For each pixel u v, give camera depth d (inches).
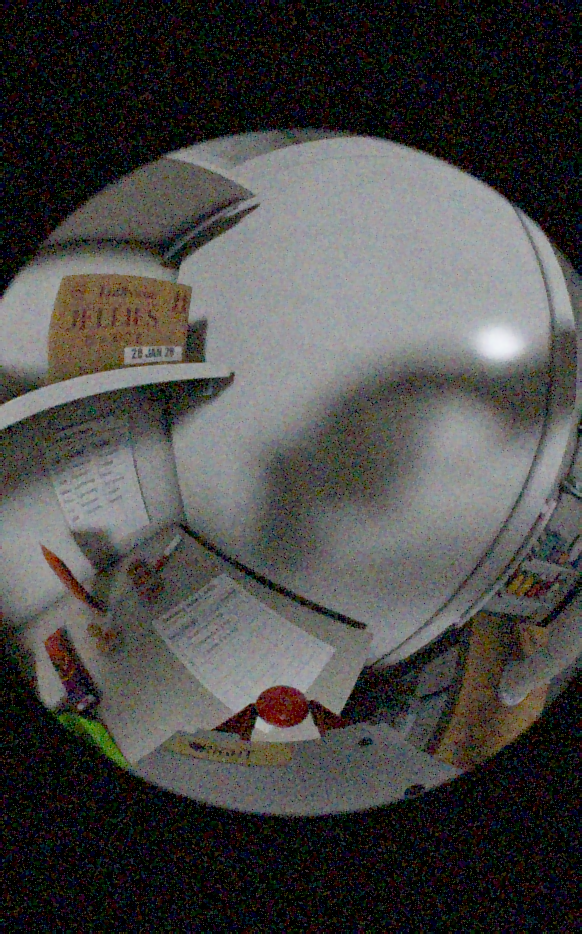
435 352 6.80
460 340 5.99
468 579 9.36
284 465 12.69
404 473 9.42
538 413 4.92
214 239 8.46
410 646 13.20
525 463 5.97
